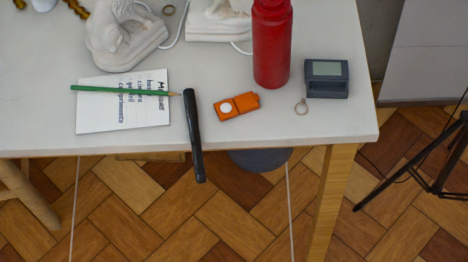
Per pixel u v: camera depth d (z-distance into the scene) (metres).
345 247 1.557
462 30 1.396
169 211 1.632
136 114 0.899
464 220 1.573
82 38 0.982
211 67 0.939
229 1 0.939
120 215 1.632
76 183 1.686
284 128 0.880
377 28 1.598
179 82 0.929
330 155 0.973
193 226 1.608
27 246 1.597
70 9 1.016
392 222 1.584
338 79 0.898
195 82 0.927
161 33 0.952
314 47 0.949
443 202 1.602
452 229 1.562
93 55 0.947
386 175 1.652
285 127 0.881
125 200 1.654
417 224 1.576
